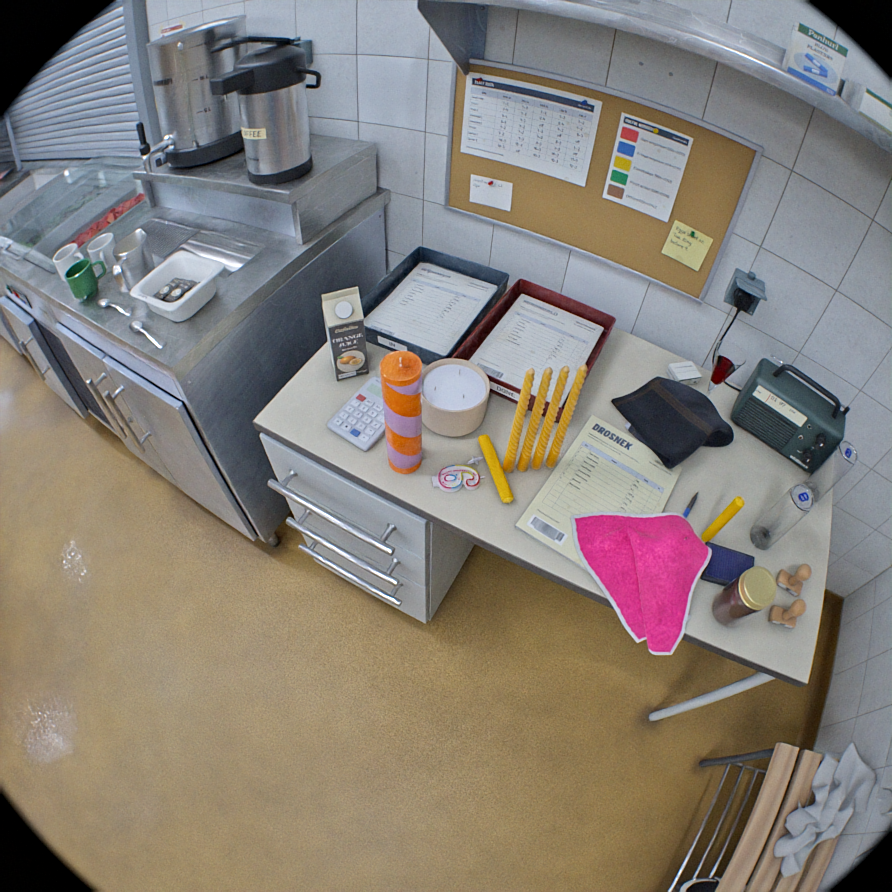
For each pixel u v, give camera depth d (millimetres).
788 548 873
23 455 1714
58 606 1378
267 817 1117
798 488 768
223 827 1072
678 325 1144
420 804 1193
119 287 907
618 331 1179
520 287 1204
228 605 1484
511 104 897
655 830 1141
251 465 1234
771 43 532
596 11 494
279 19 892
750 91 641
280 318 1092
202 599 1484
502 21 753
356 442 940
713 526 839
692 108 736
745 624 785
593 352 1124
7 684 1153
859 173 624
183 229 1129
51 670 1238
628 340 1163
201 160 1024
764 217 827
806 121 619
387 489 903
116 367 989
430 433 976
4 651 1222
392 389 740
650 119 788
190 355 876
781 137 677
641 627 798
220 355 959
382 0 788
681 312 1113
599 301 1213
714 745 1294
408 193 1222
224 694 1320
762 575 713
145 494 1676
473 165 1062
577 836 1143
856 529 1249
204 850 1012
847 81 474
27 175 1702
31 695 1162
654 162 857
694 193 864
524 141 956
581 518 883
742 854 751
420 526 921
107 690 1251
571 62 776
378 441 959
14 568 1420
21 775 967
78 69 1150
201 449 1055
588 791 1227
